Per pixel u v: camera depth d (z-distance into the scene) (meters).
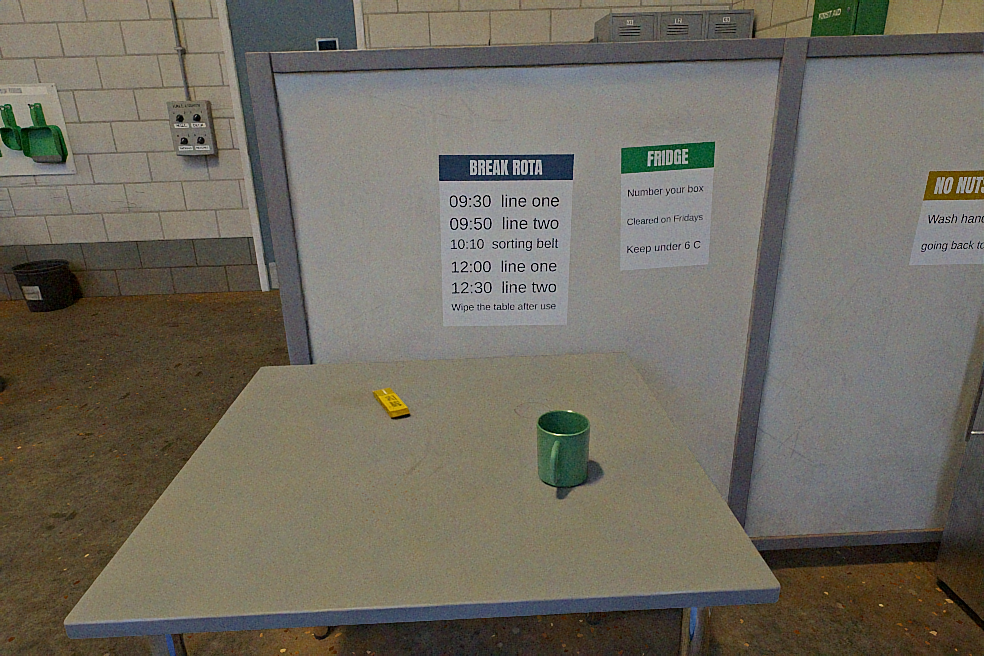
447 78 1.311
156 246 4.607
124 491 2.253
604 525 0.856
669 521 0.860
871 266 1.485
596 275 1.467
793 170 1.402
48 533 2.037
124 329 3.981
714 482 1.673
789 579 1.745
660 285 1.481
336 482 0.975
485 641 1.574
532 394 1.251
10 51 4.139
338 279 1.447
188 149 4.315
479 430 1.118
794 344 1.546
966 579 1.580
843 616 1.616
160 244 4.604
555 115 1.344
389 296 1.466
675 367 1.555
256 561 0.808
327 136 1.341
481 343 1.514
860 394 1.600
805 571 1.773
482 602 0.731
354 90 1.312
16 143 4.292
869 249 1.471
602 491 0.931
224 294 4.690
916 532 1.742
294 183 1.371
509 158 1.370
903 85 1.350
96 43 4.143
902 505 1.721
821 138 1.381
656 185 1.401
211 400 2.952
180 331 3.912
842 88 1.347
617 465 0.997
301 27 4.156
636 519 0.867
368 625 1.634
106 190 4.460
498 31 4.207
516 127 1.349
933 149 1.398
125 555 0.827
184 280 4.701
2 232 4.532
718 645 1.541
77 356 3.552
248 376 3.209
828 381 1.584
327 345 1.501
